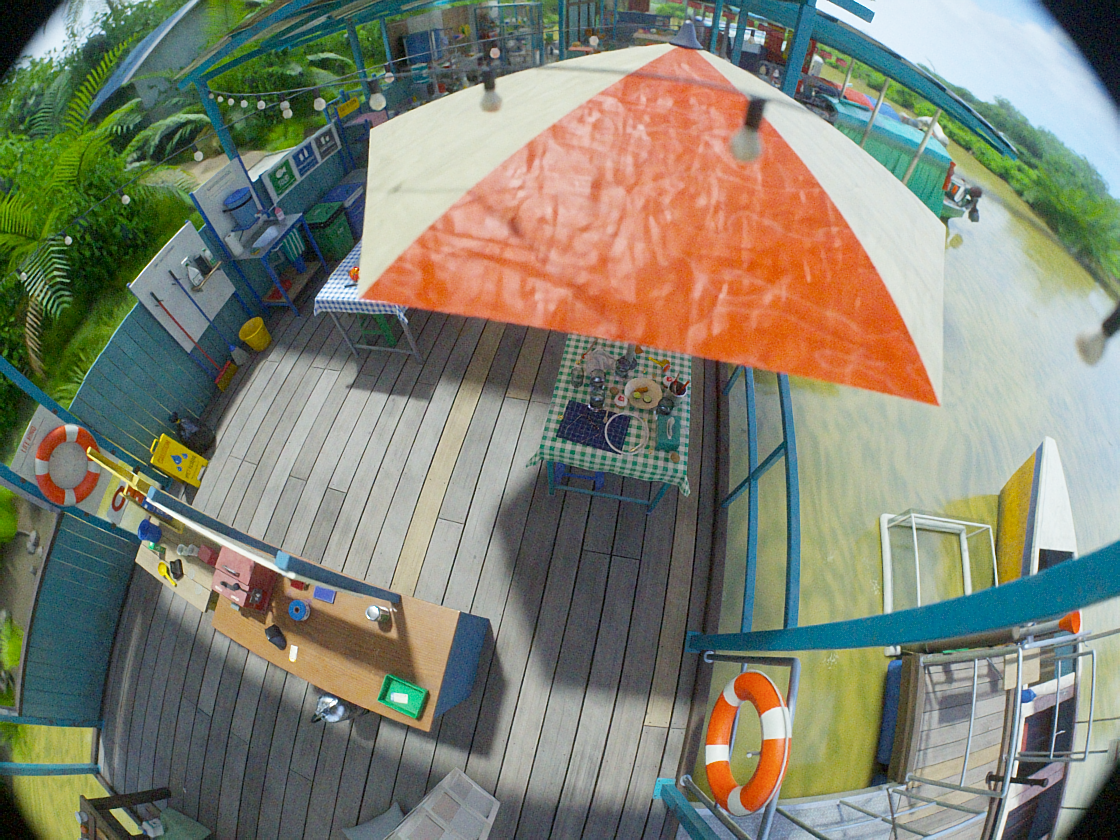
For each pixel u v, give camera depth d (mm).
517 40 8044
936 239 859
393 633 1426
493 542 2447
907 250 739
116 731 1487
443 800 1429
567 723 1916
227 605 1433
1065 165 13012
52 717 985
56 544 1431
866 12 912
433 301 664
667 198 677
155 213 4581
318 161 3488
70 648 1388
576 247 670
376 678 1333
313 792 1609
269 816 1460
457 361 3134
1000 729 1371
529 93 868
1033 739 1302
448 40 6244
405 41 4815
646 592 2277
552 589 2303
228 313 3059
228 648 2030
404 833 959
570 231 675
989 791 742
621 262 661
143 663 1852
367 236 797
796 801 1538
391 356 3186
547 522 2506
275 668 1997
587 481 2633
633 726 1893
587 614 2226
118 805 858
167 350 2444
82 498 1648
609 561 2385
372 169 1012
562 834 1569
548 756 1819
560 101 776
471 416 2887
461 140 862
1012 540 2307
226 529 1228
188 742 1620
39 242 2274
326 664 1347
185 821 1208
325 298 2527
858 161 818
